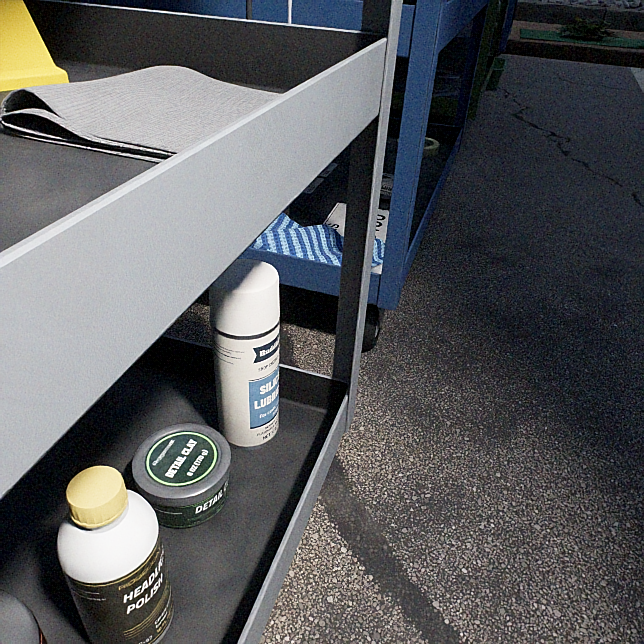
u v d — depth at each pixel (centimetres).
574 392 87.9
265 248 83.8
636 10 429.1
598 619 58.1
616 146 202.5
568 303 110.1
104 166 29.3
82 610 36.9
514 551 64.2
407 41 62.1
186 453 50.5
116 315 15.0
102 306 14.3
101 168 29.0
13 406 12.1
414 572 61.4
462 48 217.6
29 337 12.1
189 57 45.9
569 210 149.9
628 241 135.5
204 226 18.7
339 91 30.4
